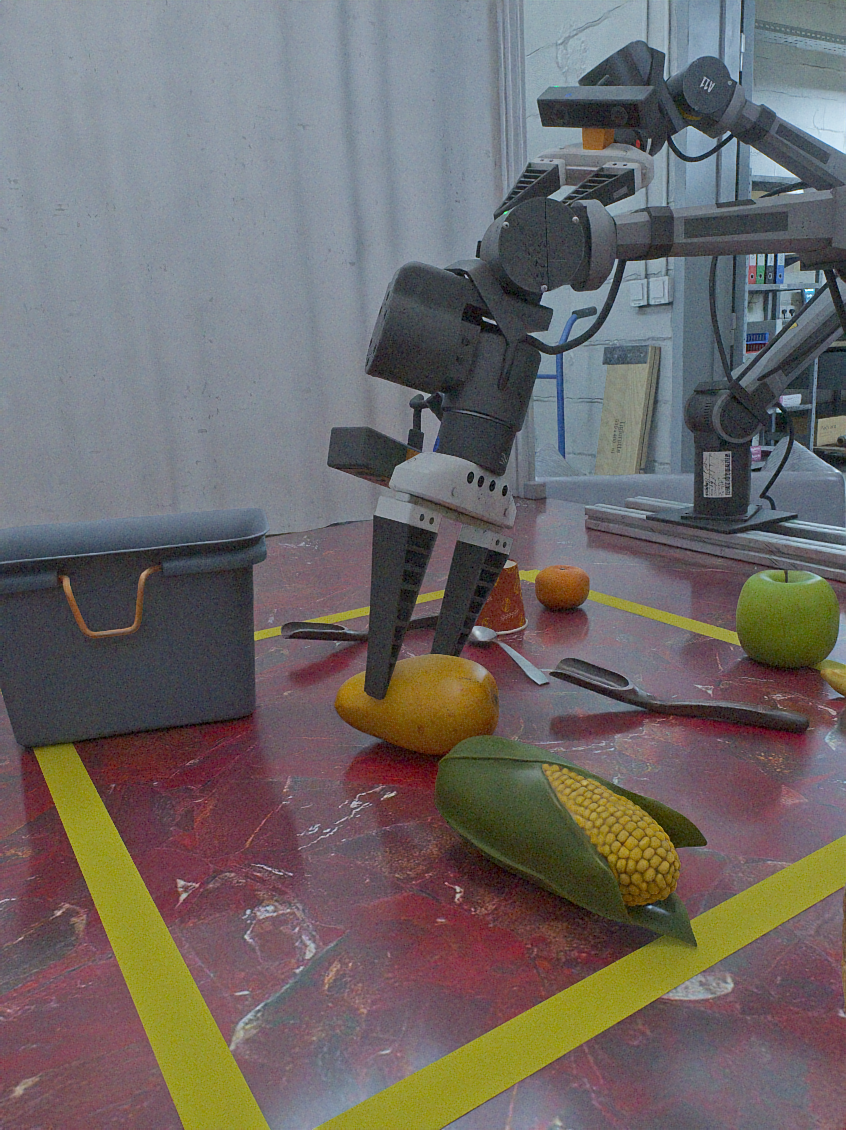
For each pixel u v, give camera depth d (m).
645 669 0.675
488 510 0.571
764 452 6.136
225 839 0.471
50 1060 0.327
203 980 0.364
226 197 1.165
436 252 1.327
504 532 1.197
